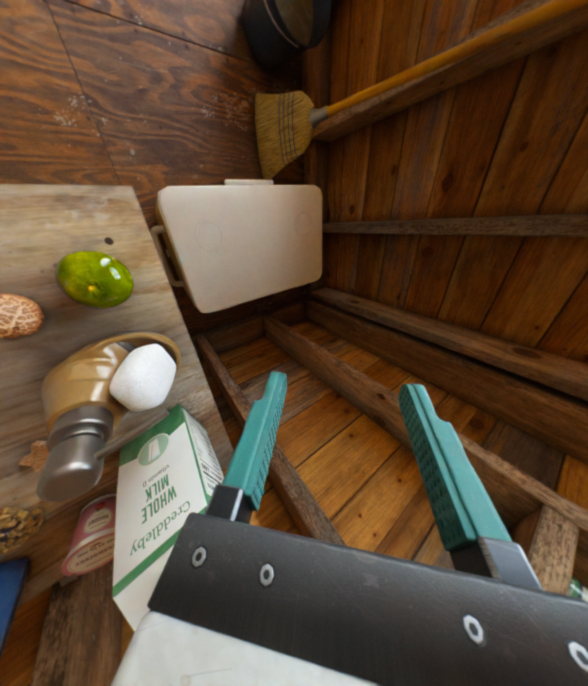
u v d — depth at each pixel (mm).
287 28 651
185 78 727
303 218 795
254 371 1036
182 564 57
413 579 53
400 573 54
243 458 92
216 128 828
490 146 643
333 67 939
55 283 210
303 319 1491
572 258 591
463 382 770
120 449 301
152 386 197
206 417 393
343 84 929
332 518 518
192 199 571
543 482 549
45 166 631
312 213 810
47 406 176
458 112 673
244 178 956
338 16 855
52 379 188
